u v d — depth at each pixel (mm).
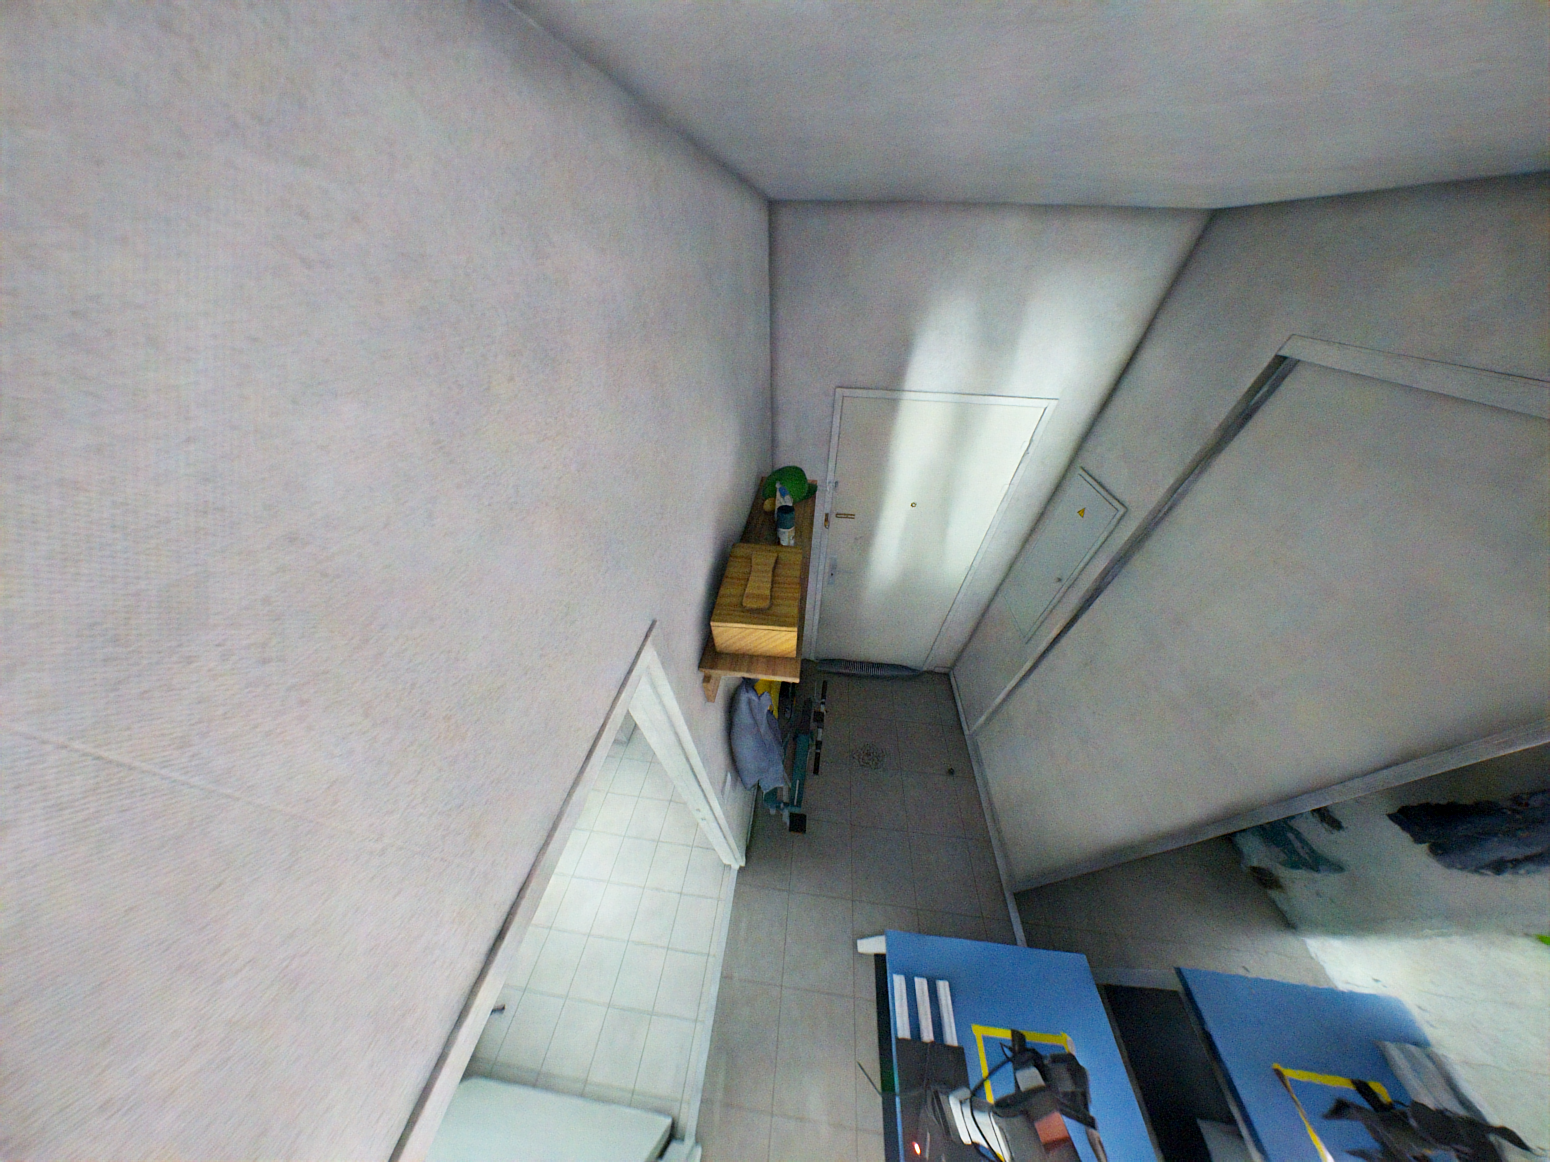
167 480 129
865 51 294
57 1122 116
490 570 269
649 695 641
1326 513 813
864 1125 1329
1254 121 411
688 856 1940
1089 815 1410
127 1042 128
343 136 167
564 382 329
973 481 1750
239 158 138
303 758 172
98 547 117
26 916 109
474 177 230
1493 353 595
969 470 1715
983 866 1922
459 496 240
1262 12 233
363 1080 205
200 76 128
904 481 1790
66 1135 117
